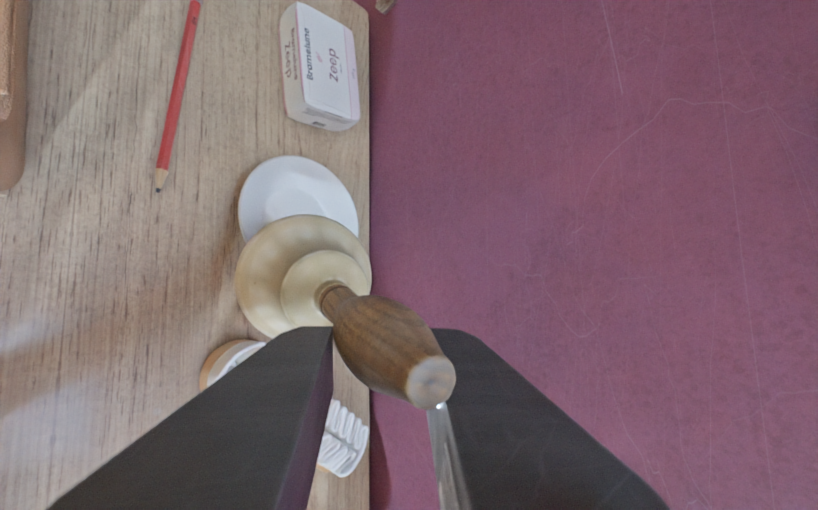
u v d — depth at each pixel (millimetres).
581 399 233
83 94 215
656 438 203
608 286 226
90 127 216
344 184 353
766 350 175
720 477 183
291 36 296
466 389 85
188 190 252
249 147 286
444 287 319
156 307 233
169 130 240
